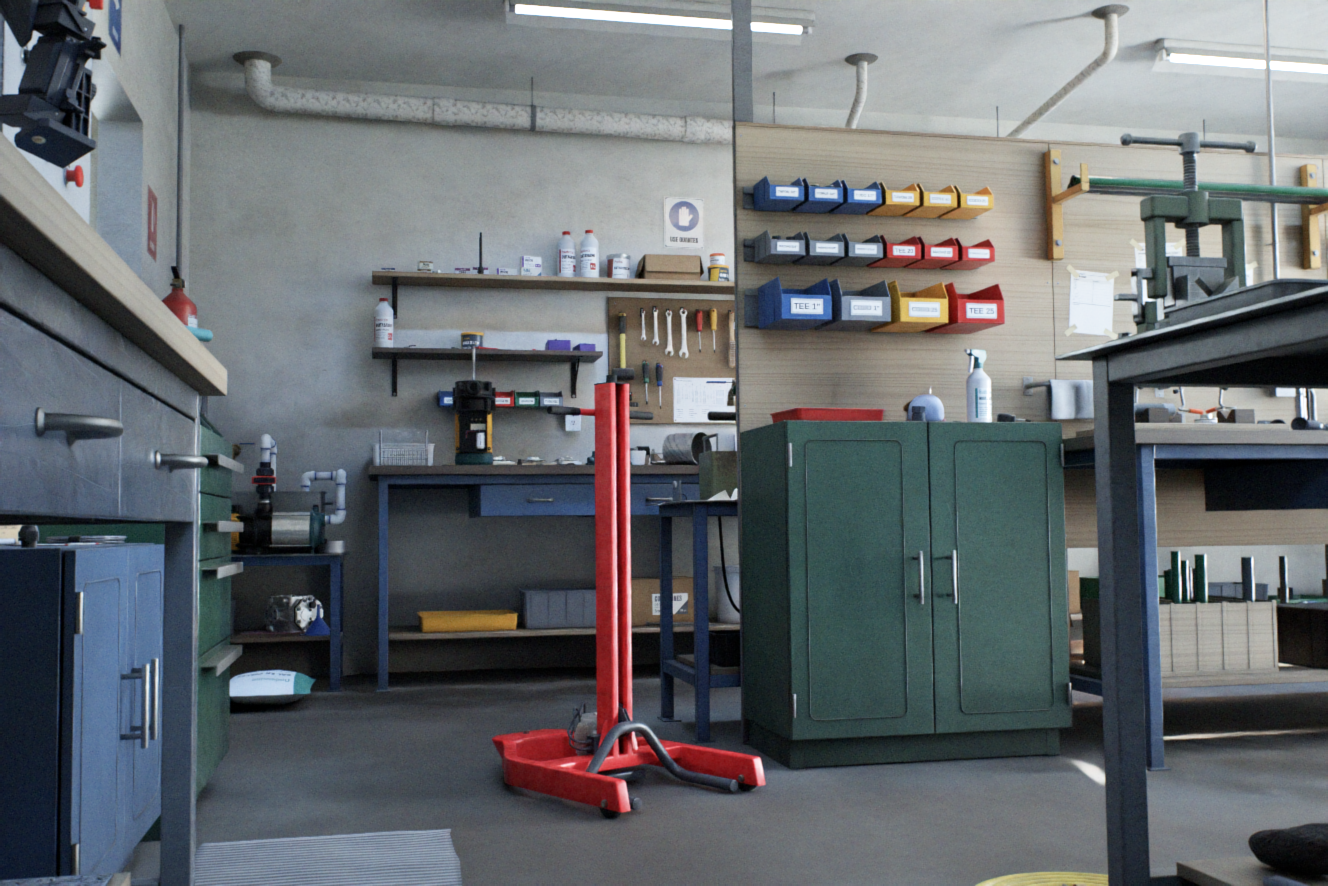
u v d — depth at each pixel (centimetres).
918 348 405.7
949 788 319.0
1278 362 172.4
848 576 347.8
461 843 268.6
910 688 349.6
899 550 351.4
